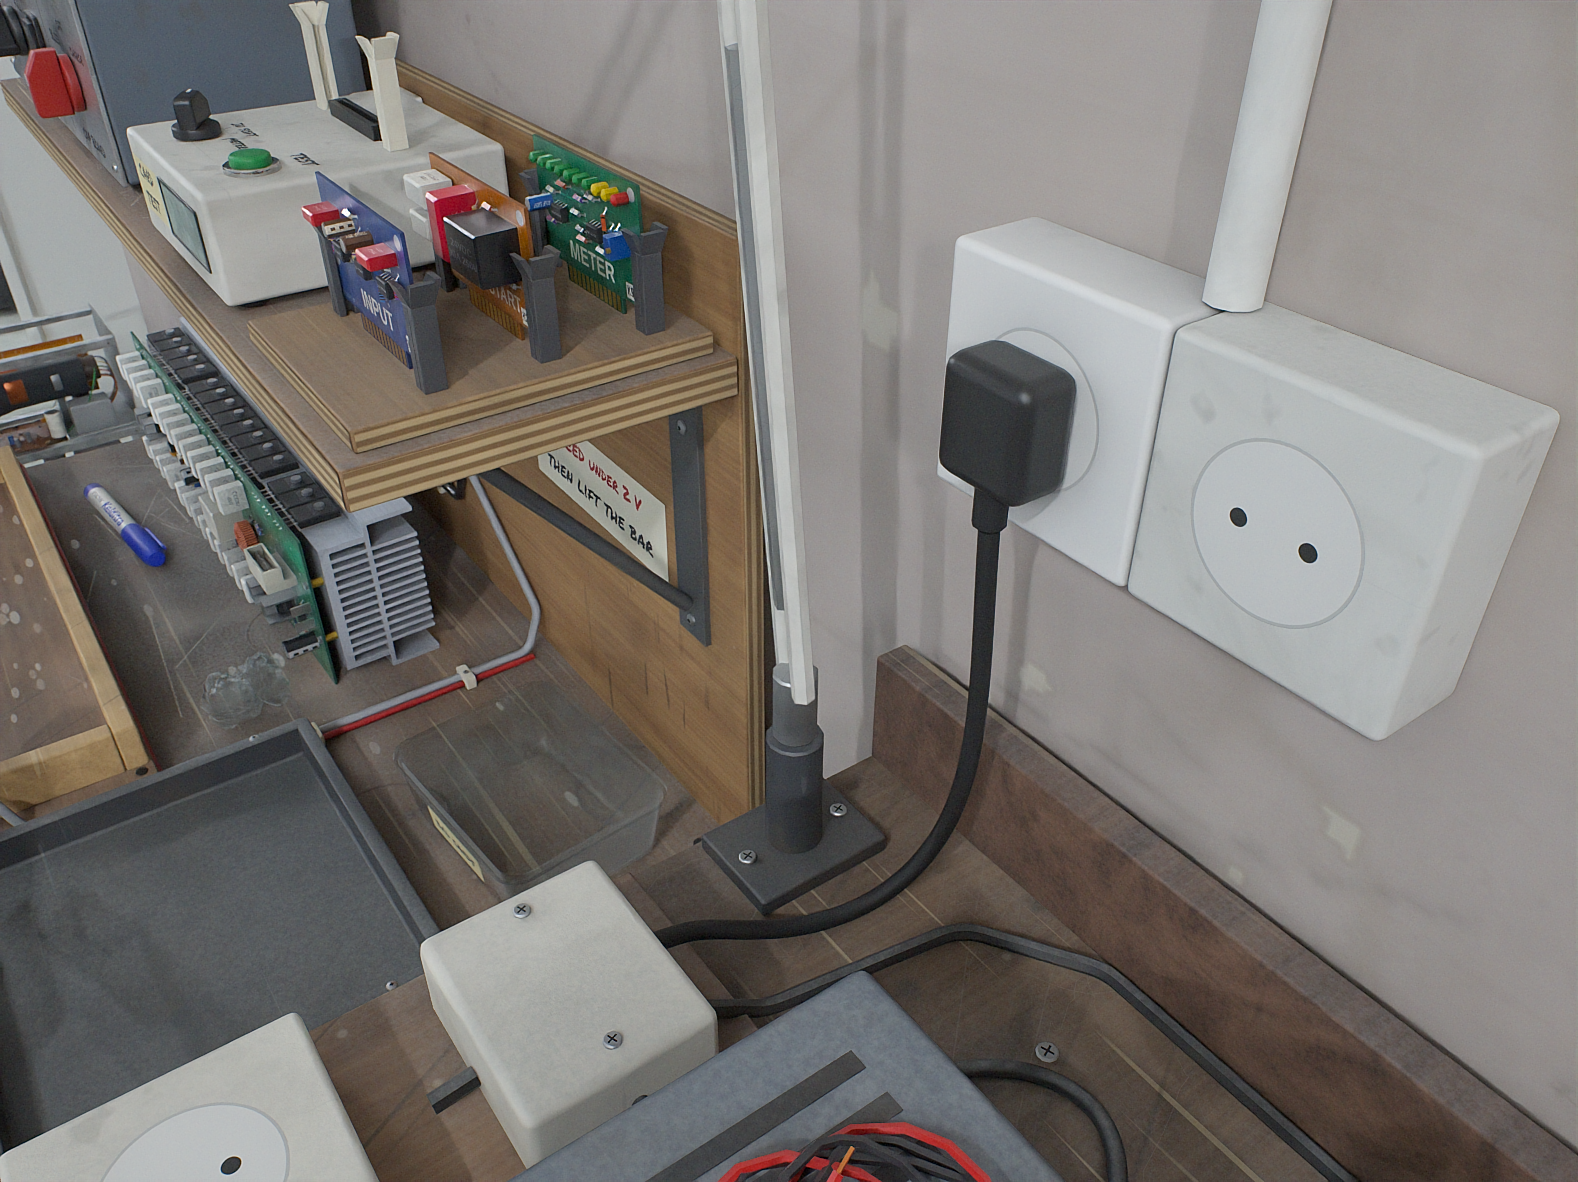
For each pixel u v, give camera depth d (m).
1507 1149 0.355
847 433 0.551
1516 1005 0.367
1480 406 0.301
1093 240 0.395
